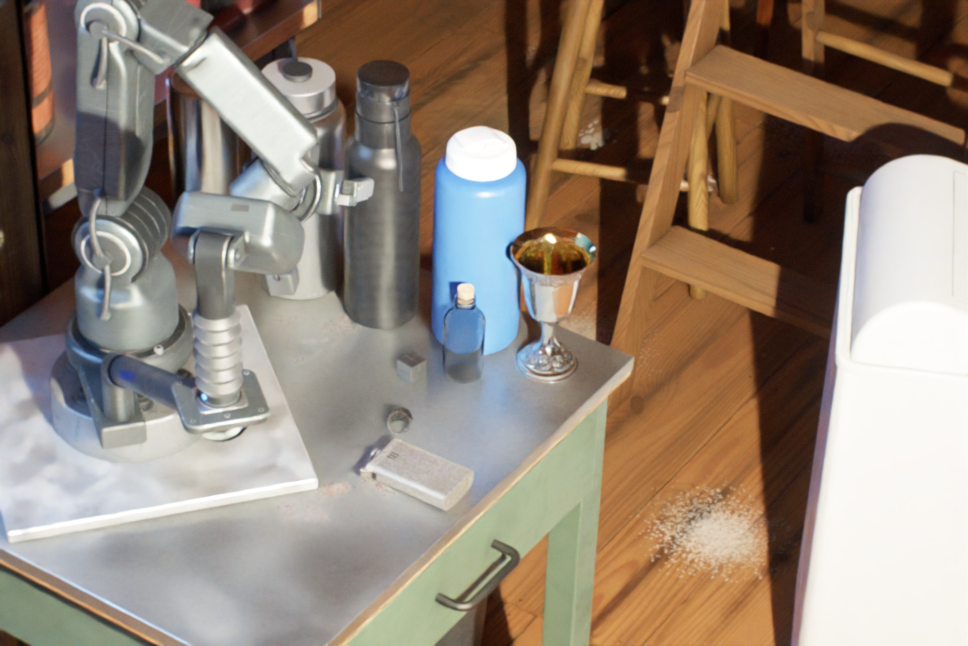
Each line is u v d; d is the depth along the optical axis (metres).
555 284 2.351
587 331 3.791
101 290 2.226
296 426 2.358
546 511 2.425
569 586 2.601
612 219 4.032
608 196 4.084
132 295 2.220
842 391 2.755
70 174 2.576
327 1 4.564
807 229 4.027
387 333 2.478
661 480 3.520
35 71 2.534
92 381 2.240
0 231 2.444
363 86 2.335
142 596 2.168
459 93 4.324
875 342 2.721
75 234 2.205
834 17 4.573
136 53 2.071
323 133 2.406
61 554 2.207
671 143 3.461
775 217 4.051
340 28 4.488
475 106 4.292
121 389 2.175
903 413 2.754
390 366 2.436
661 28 4.523
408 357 2.415
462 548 2.293
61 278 3.859
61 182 2.568
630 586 3.344
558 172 4.114
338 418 2.370
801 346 3.783
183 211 1.795
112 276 2.212
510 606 3.306
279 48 2.851
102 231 2.185
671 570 3.371
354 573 2.199
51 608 2.255
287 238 1.805
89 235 2.189
